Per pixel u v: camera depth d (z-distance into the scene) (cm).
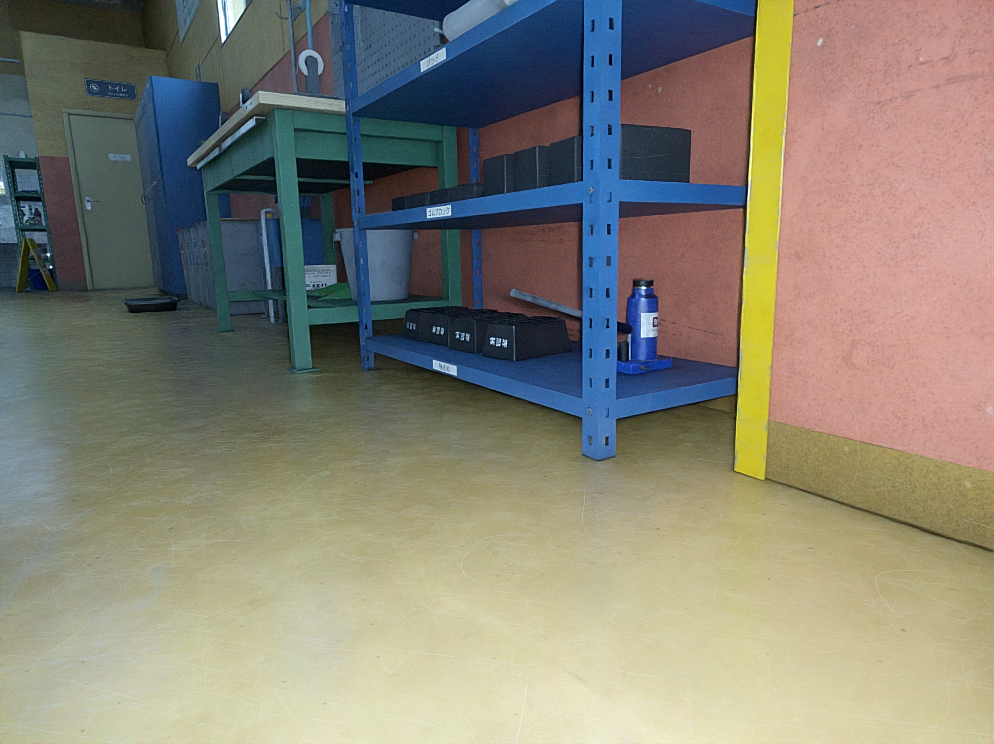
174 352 242.9
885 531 79.4
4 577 72.9
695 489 94.2
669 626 60.4
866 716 48.6
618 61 97.5
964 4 69.5
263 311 401.3
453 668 55.0
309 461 110.9
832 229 84.1
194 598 67.3
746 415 98.1
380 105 172.8
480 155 208.9
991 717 48.4
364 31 270.9
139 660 57.2
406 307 212.9
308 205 346.2
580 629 60.2
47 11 867.6
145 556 77.0
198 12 573.3
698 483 96.6
